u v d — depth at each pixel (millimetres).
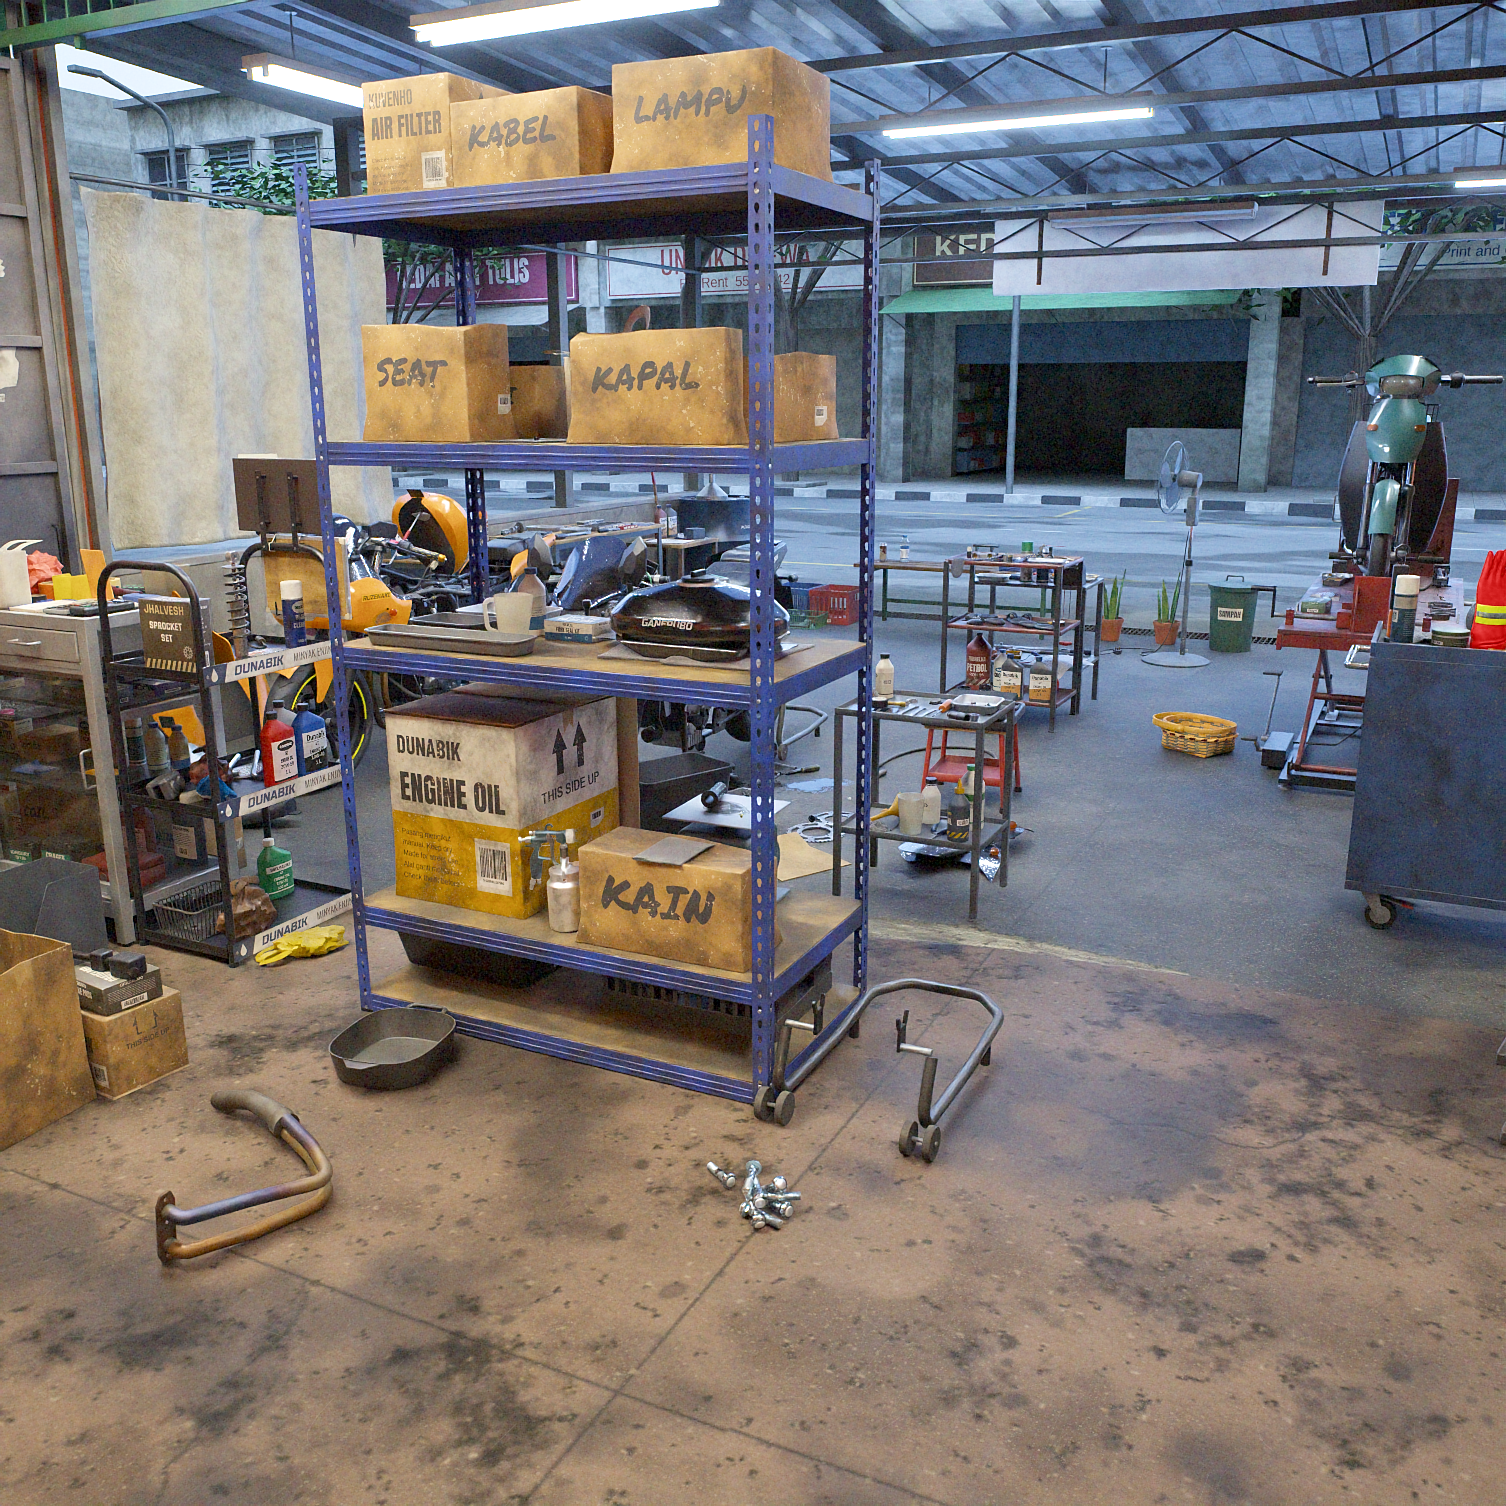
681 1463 2123
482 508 3898
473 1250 2661
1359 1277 2563
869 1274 2585
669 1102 3223
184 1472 2101
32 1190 2859
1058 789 5780
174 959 4051
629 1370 2329
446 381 3169
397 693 6217
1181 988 3831
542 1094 3261
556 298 8715
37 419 5372
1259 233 8505
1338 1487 2064
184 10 4689
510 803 3444
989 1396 2264
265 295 6622
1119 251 8873
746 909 3172
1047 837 5152
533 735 3464
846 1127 3109
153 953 4095
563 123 2960
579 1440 2170
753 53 2786
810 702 7443
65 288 5574
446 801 3532
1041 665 6809
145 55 6297
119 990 3233
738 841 3430
